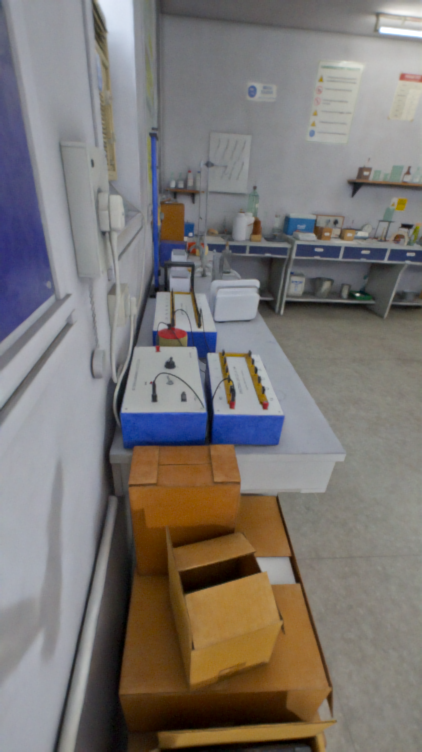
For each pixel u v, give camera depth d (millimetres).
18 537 322
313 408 880
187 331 1030
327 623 1119
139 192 1312
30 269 333
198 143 3391
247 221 3466
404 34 2732
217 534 673
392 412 2229
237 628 508
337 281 4245
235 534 647
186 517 637
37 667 370
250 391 763
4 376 267
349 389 2457
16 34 295
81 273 508
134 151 1242
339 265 4140
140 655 613
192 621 500
